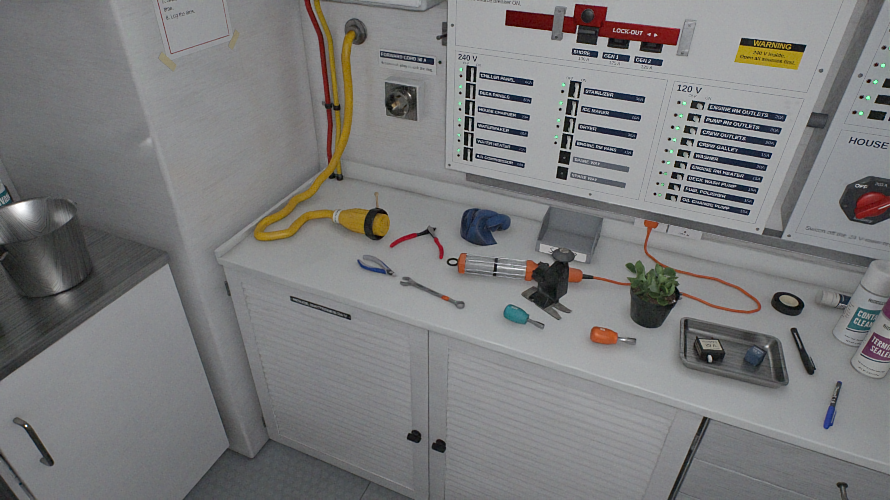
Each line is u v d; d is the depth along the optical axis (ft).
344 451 5.924
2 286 4.327
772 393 3.745
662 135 4.153
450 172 5.632
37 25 3.996
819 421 3.563
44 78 4.279
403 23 4.991
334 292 4.534
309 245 5.070
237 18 4.610
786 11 3.457
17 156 5.012
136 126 4.148
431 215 5.524
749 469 3.819
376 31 5.137
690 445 3.918
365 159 5.977
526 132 4.573
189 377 5.389
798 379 3.850
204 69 4.419
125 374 4.660
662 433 4.000
